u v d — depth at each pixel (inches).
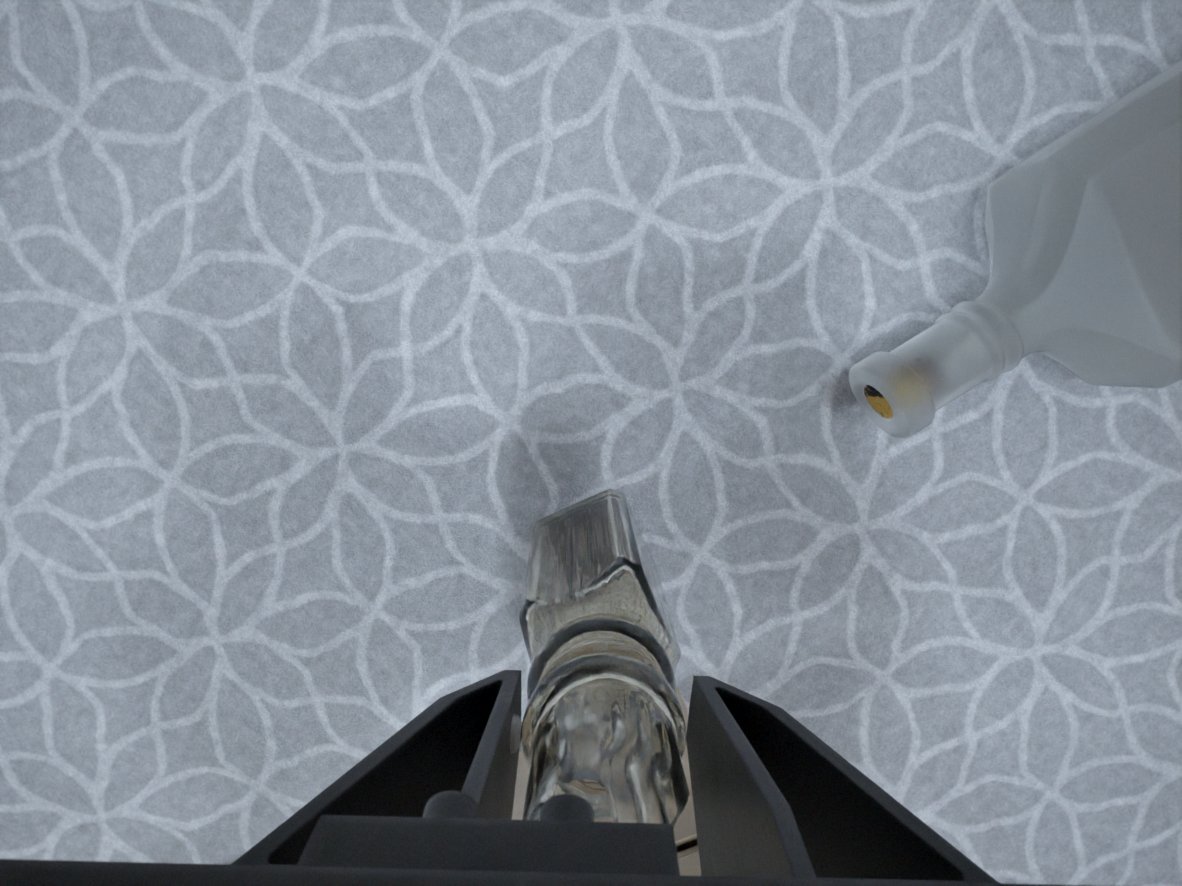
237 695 8.18
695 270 7.51
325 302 7.48
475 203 7.35
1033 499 7.99
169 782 8.34
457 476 7.81
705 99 7.23
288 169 7.26
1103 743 8.50
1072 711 8.43
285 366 7.58
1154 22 7.20
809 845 3.13
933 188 7.42
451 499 7.85
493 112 7.21
